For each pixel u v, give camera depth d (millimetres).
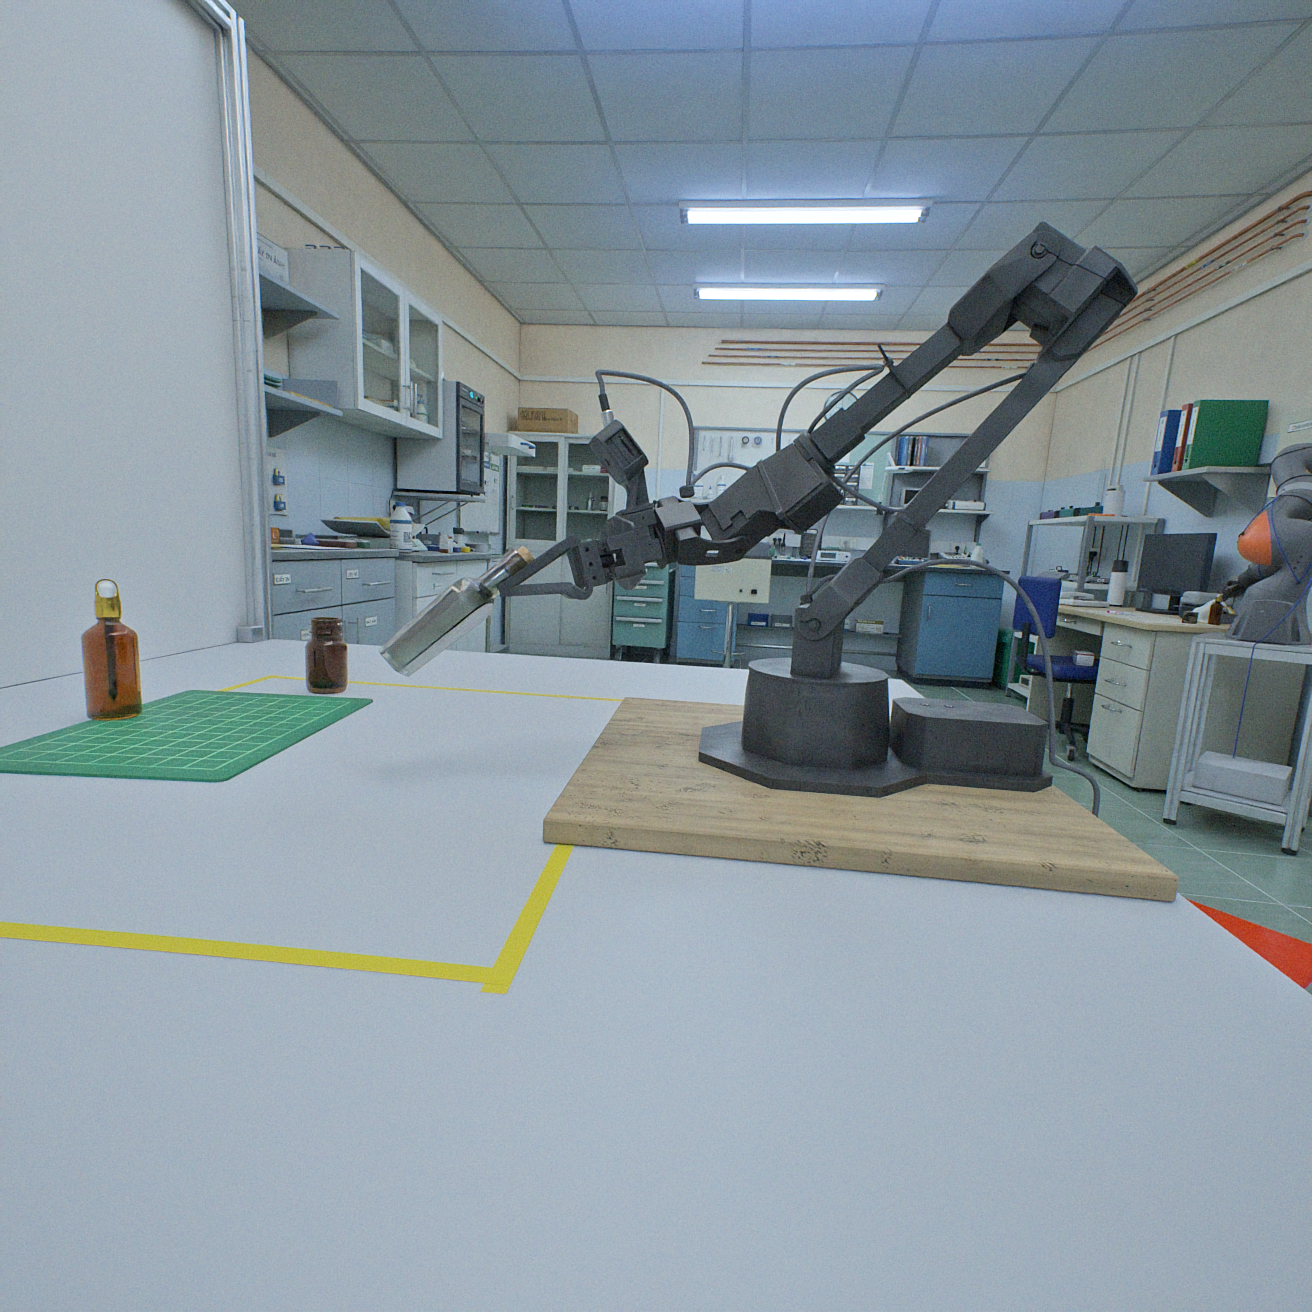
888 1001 346
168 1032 305
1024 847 492
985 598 5433
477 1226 227
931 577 5451
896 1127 273
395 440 4128
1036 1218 240
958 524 6045
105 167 966
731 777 604
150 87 1031
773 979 358
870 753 626
